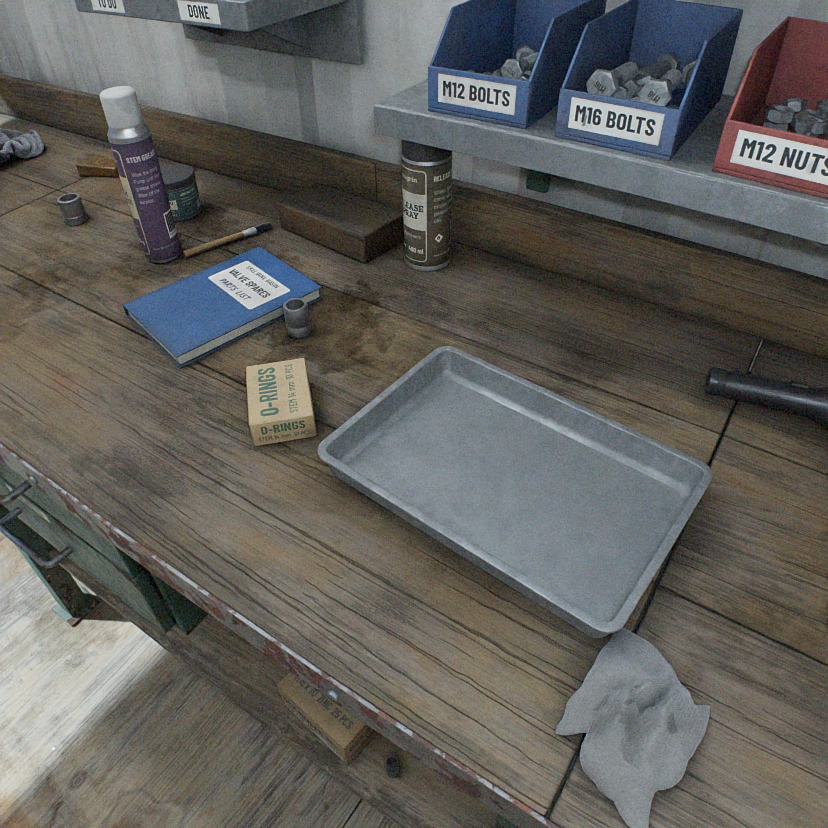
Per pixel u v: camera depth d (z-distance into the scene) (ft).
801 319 2.425
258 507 2.002
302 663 1.644
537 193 2.907
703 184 1.704
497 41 2.293
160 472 2.115
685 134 1.823
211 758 4.218
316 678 1.654
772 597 1.729
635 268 2.700
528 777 1.423
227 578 1.819
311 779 4.116
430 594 1.769
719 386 2.261
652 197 1.803
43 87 4.345
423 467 2.090
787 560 1.812
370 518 1.962
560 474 2.055
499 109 1.949
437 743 1.485
